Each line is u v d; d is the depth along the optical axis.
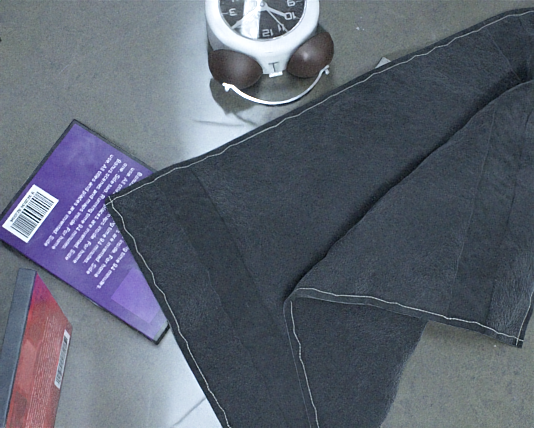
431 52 1.079
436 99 1.056
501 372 0.982
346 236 0.993
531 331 0.995
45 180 1.019
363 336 0.977
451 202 0.993
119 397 0.969
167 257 0.992
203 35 1.086
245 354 0.979
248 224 1.009
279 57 1.038
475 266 0.980
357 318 0.985
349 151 1.032
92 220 1.007
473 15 1.099
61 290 1.000
